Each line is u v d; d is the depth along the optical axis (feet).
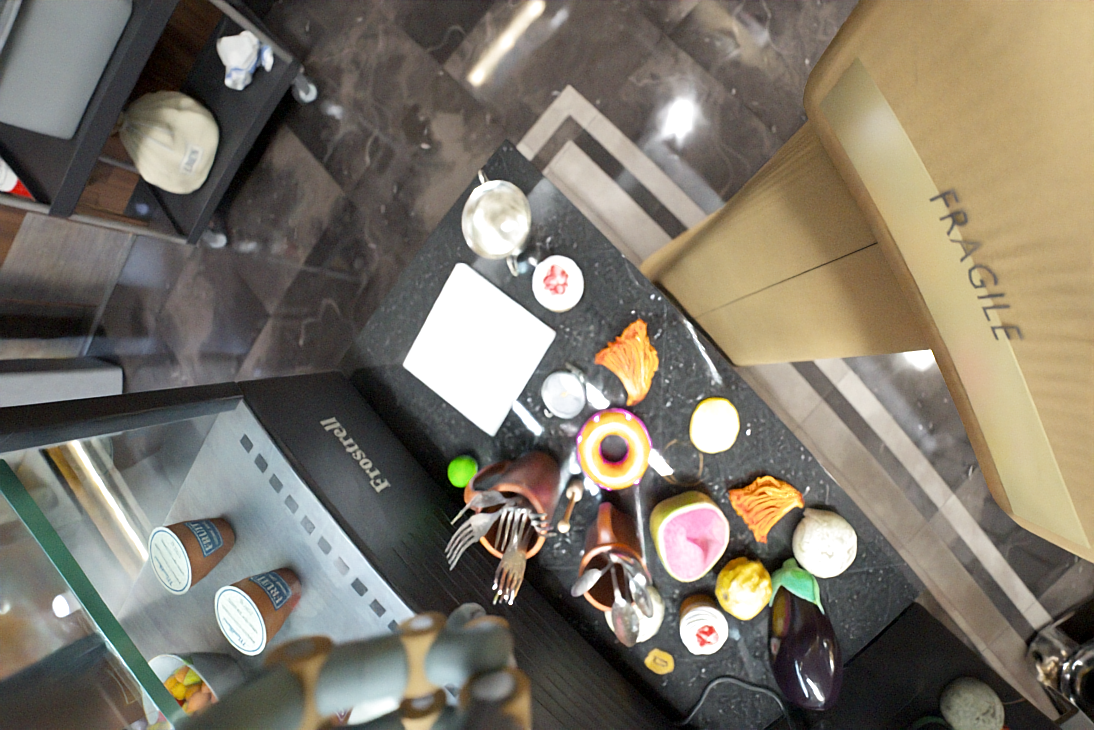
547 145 3.613
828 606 1.428
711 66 3.353
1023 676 3.227
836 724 1.278
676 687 1.537
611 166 3.543
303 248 4.061
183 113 3.201
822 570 1.302
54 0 2.077
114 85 2.366
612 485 1.399
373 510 1.198
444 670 0.244
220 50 3.264
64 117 2.404
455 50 3.682
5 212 3.338
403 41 3.755
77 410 0.670
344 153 3.923
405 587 1.076
